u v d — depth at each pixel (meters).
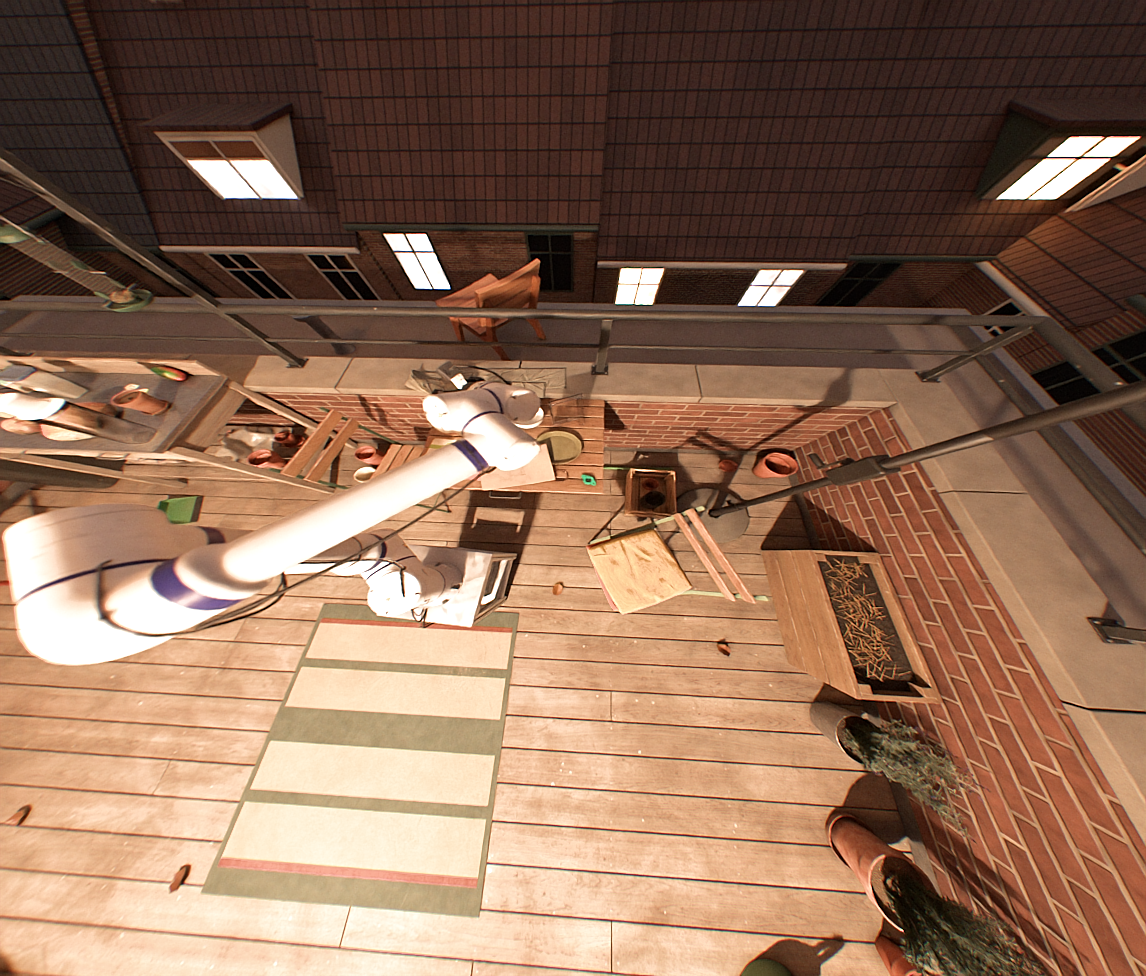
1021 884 0.858
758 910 1.063
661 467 1.924
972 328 2.448
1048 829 0.817
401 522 1.790
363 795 1.217
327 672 1.424
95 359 1.180
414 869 1.118
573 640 1.478
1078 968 0.758
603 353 1.225
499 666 1.426
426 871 1.115
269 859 1.135
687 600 1.559
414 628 1.509
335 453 1.278
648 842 1.146
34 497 1.906
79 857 1.148
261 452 1.592
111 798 1.226
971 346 2.438
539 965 1.016
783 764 1.248
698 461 1.968
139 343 2.636
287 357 1.343
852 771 1.235
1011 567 0.921
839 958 1.011
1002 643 0.924
